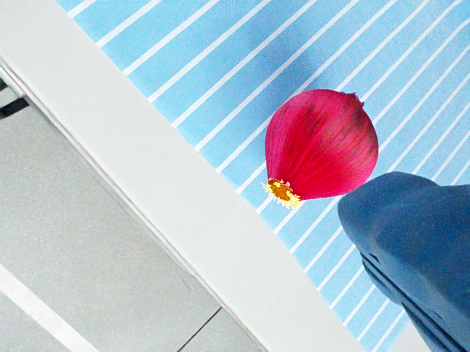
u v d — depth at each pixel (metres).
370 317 0.301
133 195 0.224
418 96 0.311
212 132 0.241
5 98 0.985
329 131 0.194
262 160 0.256
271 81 0.256
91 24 0.209
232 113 0.246
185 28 0.231
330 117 0.196
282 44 0.259
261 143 0.255
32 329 1.035
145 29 0.221
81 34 0.209
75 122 0.210
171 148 0.232
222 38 0.241
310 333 0.280
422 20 0.308
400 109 0.304
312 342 0.281
